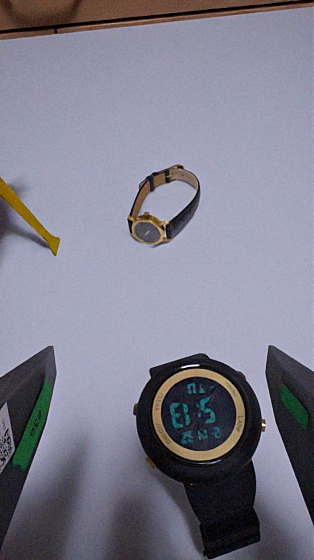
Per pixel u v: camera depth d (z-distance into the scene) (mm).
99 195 331
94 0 581
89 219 315
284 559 181
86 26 607
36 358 114
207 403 164
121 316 262
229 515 161
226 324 253
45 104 418
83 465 210
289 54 445
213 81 423
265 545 185
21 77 455
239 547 168
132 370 239
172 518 193
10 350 252
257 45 462
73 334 256
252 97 400
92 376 239
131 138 374
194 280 275
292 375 103
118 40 493
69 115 403
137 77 438
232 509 159
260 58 444
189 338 249
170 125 382
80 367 242
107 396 231
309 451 96
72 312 266
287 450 109
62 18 596
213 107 395
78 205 326
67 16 595
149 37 492
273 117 378
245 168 339
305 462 99
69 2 581
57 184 342
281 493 197
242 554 183
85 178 345
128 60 461
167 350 245
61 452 215
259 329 250
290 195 316
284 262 278
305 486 100
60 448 216
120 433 218
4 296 277
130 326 257
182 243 295
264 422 162
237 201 316
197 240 295
